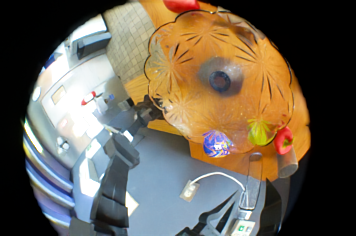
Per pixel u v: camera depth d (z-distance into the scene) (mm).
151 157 640
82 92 984
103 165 750
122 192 101
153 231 269
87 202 440
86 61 645
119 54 908
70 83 617
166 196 412
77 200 453
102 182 89
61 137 779
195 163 501
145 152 695
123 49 787
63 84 461
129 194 454
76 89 823
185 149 597
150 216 341
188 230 66
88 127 1350
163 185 464
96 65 925
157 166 570
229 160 333
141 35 501
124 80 1521
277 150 80
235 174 356
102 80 1260
